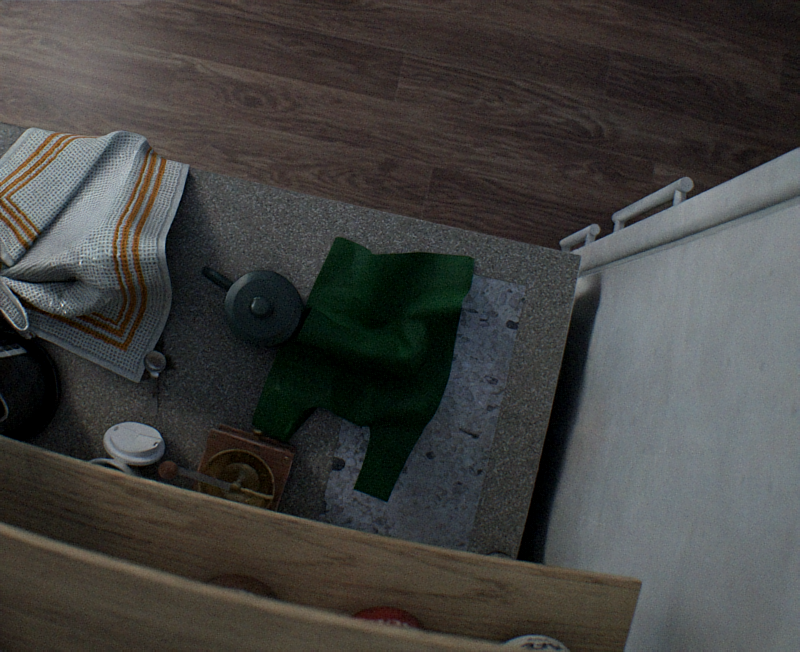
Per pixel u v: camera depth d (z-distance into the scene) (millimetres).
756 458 754
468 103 2432
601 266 1516
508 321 1413
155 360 1395
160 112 2422
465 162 2394
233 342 1405
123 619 507
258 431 1330
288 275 1431
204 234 1445
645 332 1168
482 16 2491
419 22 2485
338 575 798
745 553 714
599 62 2462
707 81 2452
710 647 713
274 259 1437
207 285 1426
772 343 789
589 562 1118
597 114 2427
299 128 2413
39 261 1316
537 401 1385
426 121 2420
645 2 2506
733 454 804
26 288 1362
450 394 1386
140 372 1389
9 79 2442
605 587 794
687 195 2375
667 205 2368
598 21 2490
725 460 817
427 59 2460
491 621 787
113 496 814
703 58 2468
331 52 2463
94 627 505
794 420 705
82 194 1447
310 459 1363
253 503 1226
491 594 794
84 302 1310
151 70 2449
